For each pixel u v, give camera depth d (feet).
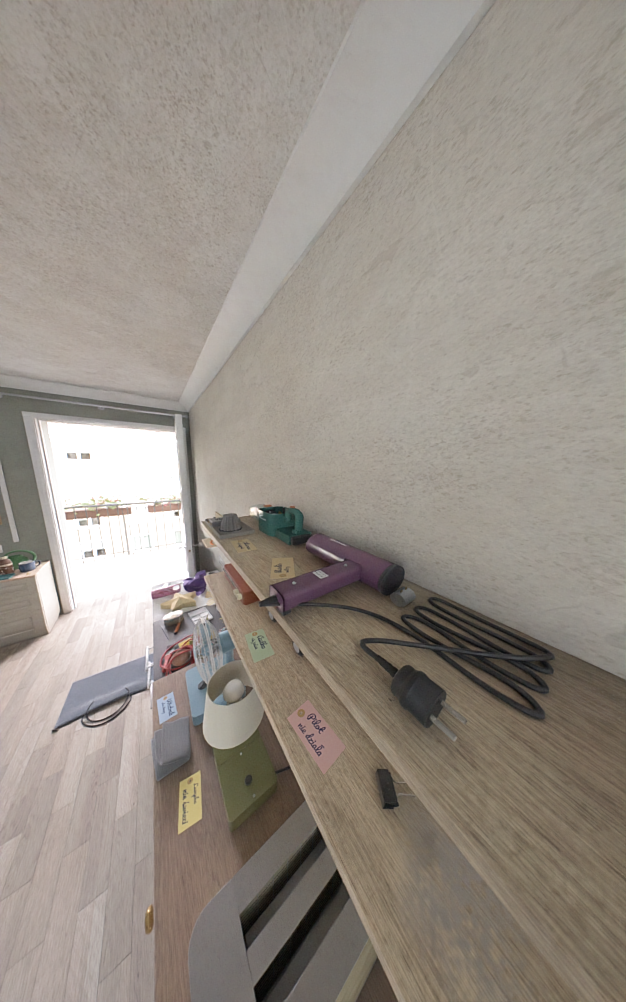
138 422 7.189
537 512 0.904
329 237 1.696
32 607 5.723
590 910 0.360
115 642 5.826
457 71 0.986
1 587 5.366
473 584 1.114
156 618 4.203
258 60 1.144
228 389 4.022
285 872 1.357
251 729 1.911
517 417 0.927
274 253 2.075
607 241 0.717
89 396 6.412
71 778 3.313
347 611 1.090
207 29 1.065
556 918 0.353
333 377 1.795
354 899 0.757
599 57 0.699
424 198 1.139
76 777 3.324
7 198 1.767
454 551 1.172
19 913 2.319
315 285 1.873
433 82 1.055
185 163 1.542
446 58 0.993
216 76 1.193
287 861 1.312
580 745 0.575
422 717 0.585
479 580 1.091
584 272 0.758
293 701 1.369
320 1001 0.950
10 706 4.266
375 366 1.465
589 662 0.826
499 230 0.921
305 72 1.176
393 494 1.440
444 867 0.809
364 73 1.132
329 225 1.685
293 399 2.304
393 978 0.634
